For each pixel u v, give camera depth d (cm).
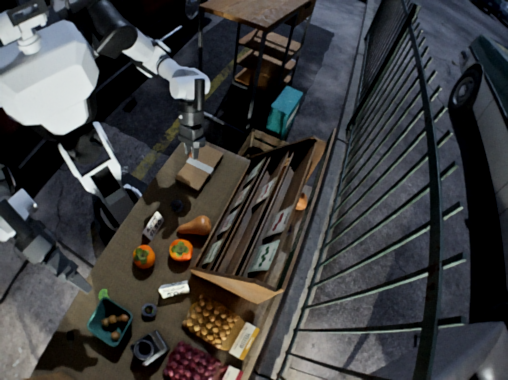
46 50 45.6
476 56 257.8
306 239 161.9
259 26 134.1
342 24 393.4
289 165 85.7
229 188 99.1
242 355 67.6
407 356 104.1
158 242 83.4
